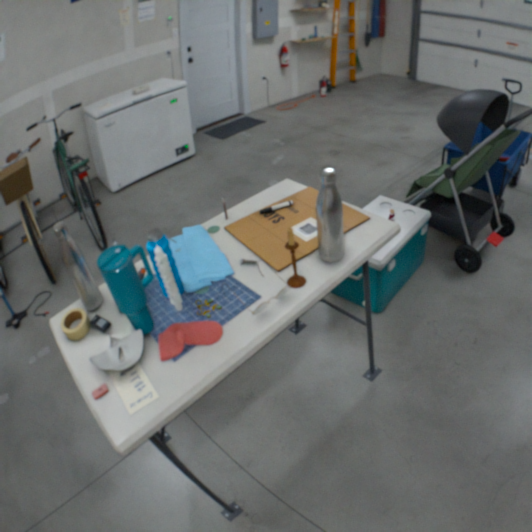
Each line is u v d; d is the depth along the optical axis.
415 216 2.376
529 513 1.184
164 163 3.566
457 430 1.576
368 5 6.300
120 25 3.031
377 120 4.982
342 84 6.584
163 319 0.943
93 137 2.940
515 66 5.958
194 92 4.370
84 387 0.687
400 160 3.962
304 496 1.248
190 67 4.170
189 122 3.673
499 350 1.993
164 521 0.977
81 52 2.747
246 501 1.178
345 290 2.239
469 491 1.304
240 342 0.924
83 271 0.860
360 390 1.751
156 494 1.082
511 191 3.538
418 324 2.145
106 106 2.847
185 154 3.768
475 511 1.218
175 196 3.164
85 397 0.667
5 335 1.478
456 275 2.517
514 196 3.461
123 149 3.078
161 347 0.847
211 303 1.022
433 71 6.825
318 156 3.958
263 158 3.878
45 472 0.881
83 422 1.253
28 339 1.543
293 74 5.622
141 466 1.178
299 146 4.165
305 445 1.466
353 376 1.820
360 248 1.298
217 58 4.465
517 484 1.317
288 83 5.609
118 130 2.960
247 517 1.113
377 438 1.530
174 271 0.993
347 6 5.988
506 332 2.105
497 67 6.140
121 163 3.104
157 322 0.929
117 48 3.125
